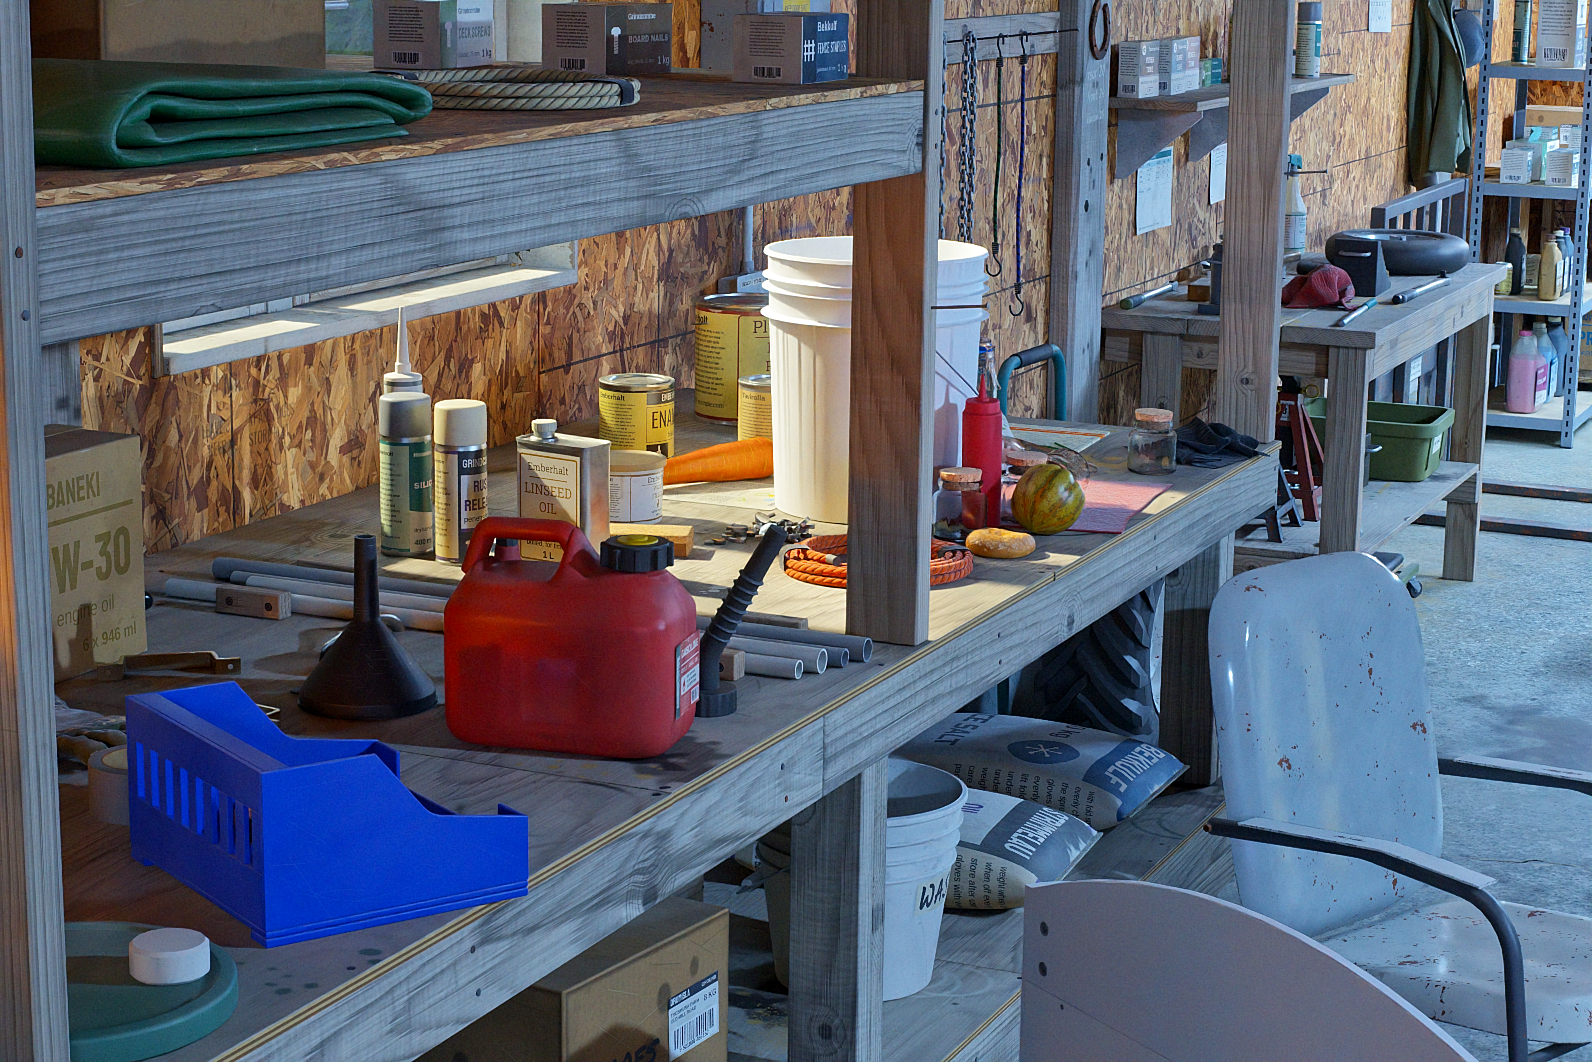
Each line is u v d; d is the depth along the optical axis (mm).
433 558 3700
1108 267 7064
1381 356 6868
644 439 4300
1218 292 6930
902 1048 3555
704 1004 3304
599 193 2523
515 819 2430
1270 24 4451
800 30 3030
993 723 4567
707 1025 3315
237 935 2346
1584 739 6606
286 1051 2186
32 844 1897
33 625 1876
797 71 3039
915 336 3224
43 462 1869
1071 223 6642
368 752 2643
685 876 2788
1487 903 3734
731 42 4940
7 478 1842
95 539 3117
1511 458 10021
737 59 3065
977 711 6195
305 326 3969
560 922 2565
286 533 3832
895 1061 3514
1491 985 3880
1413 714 4309
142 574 3201
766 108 2810
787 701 3062
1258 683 4085
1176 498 4147
